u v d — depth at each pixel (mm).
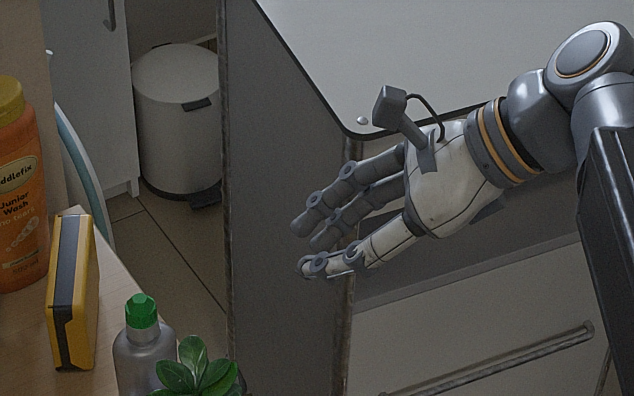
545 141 823
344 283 1388
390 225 874
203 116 2286
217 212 2390
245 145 1626
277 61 1413
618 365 650
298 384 1693
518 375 1674
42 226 1132
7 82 1039
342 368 1485
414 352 1535
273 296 1693
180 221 2369
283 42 1328
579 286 1595
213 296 2236
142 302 988
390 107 840
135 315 990
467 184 845
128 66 2183
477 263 1471
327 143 1330
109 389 1080
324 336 1524
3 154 1045
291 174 1476
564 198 1555
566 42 830
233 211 1772
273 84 1449
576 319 1644
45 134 1208
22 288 1160
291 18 1354
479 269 1479
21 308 1144
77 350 1059
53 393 1075
